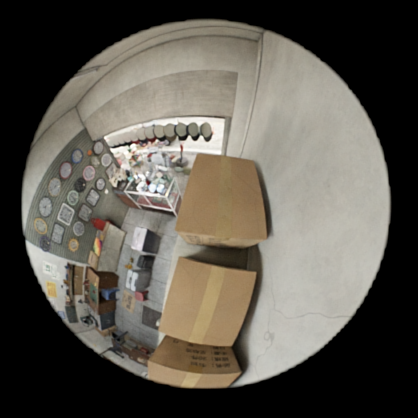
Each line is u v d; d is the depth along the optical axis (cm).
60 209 59.8
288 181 27.8
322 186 13.6
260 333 13.6
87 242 127.3
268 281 26.7
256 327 17.6
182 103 79.5
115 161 193.5
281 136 29.8
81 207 114.1
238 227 31.6
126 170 194.7
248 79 45.7
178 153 426.3
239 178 41.9
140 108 79.6
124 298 148.4
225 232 30.8
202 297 25.4
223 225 31.9
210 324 19.7
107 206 196.5
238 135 106.5
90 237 138.6
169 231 255.1
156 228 257.6
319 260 11.0
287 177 28.4
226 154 143.3
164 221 268.2
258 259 39.7
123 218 263.0
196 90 65.5
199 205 35.4
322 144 11.5
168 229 257.6
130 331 86.8
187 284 27.6
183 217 33.2
